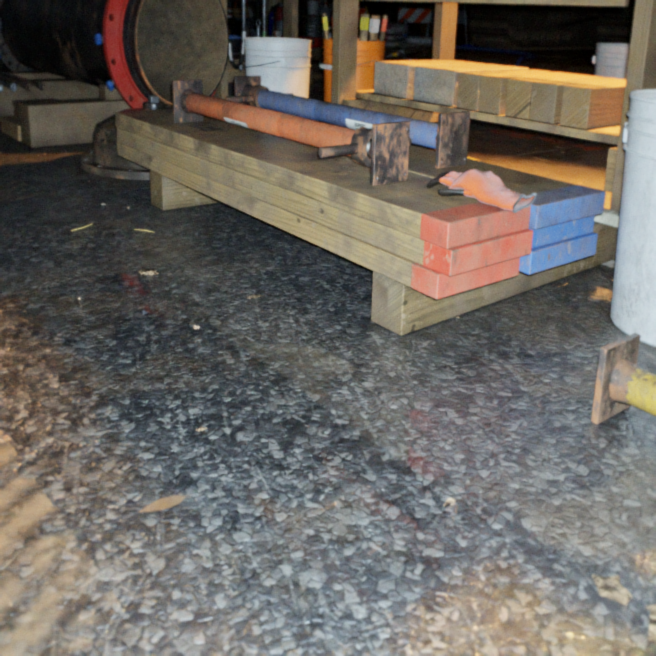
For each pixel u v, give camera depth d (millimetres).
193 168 1999
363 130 1568
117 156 2637
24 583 793
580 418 1157
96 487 953
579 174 2927
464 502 949
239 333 1411
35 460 1004
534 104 2173
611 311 1533
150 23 3710
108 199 2323
